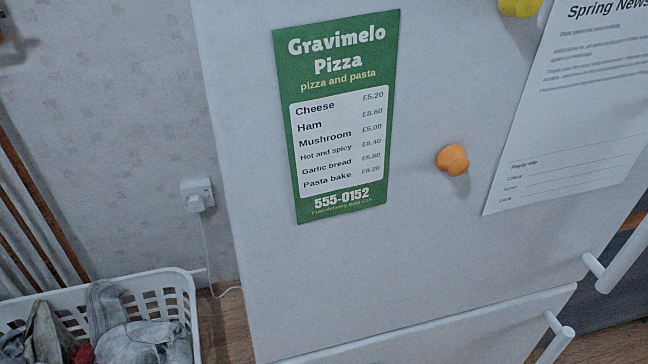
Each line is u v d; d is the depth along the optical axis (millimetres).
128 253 1351
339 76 350
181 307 1344
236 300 1507
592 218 622
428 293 633
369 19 325
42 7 854
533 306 772
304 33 318
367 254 526
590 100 454
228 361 1346
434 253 566
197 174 1225
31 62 914
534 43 385
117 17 904
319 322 600
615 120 487
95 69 960
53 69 936
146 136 1103
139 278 1258
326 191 433
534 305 770
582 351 1390
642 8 392
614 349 1397
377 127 397
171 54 985
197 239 1394
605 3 376
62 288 1291
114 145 1094
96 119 1036
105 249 1314
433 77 379
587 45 402
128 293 1277
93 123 1041
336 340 649
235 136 362
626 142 520
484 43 370
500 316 760
